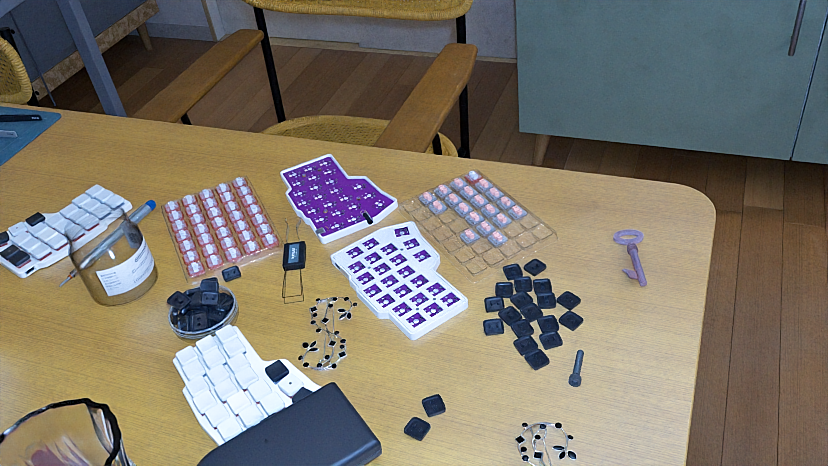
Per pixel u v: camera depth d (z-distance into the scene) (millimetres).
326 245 774
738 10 1565
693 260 700
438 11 1305
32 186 919
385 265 731
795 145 1711
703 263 695
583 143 2110
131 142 973
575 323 654
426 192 804
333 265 749
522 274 705
